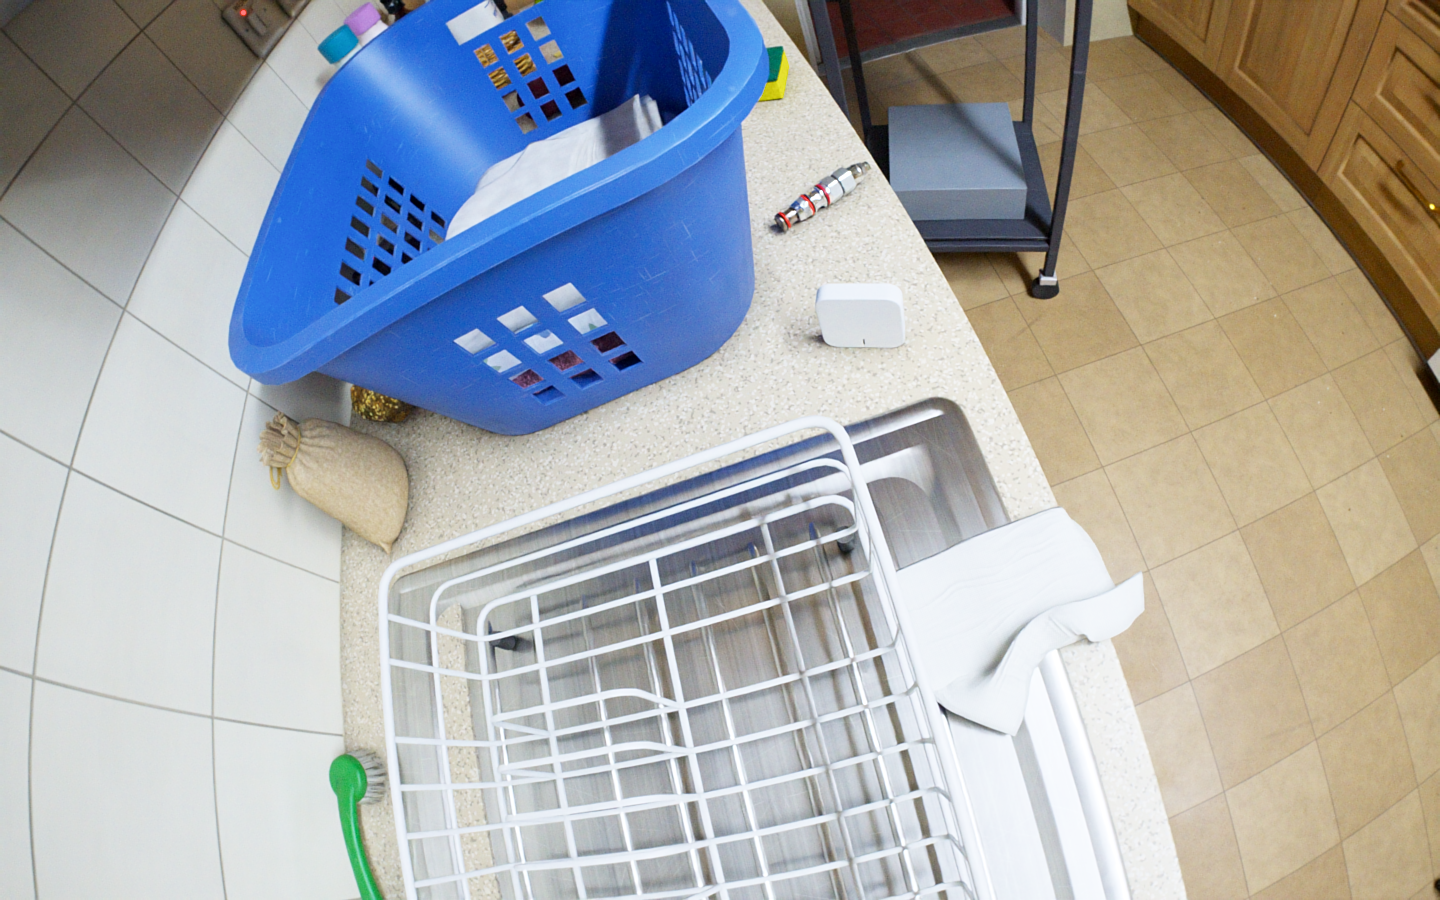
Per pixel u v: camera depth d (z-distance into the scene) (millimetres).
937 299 479
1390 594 906
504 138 685
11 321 244
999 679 342
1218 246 1358
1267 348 1216
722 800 379
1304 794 833
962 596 385
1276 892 771
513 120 670
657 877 366
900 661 361
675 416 502
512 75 625
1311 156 1174
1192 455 1192
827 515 439
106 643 280
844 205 545
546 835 397
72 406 294
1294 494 1076
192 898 259
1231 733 947
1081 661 347
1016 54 1853
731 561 445
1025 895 302
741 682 408
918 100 1862
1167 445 1219
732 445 336
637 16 586
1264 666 972
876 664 389
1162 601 1101
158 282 393
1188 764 956
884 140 1517
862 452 443
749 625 423
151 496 354
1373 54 789
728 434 482
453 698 456
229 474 441
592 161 611
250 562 439
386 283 299
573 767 413
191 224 438
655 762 400
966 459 418
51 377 278
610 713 423
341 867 399
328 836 403
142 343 369
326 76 694
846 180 533
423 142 632
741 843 363
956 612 382
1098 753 321
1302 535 1038
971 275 1534
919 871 327
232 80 502
